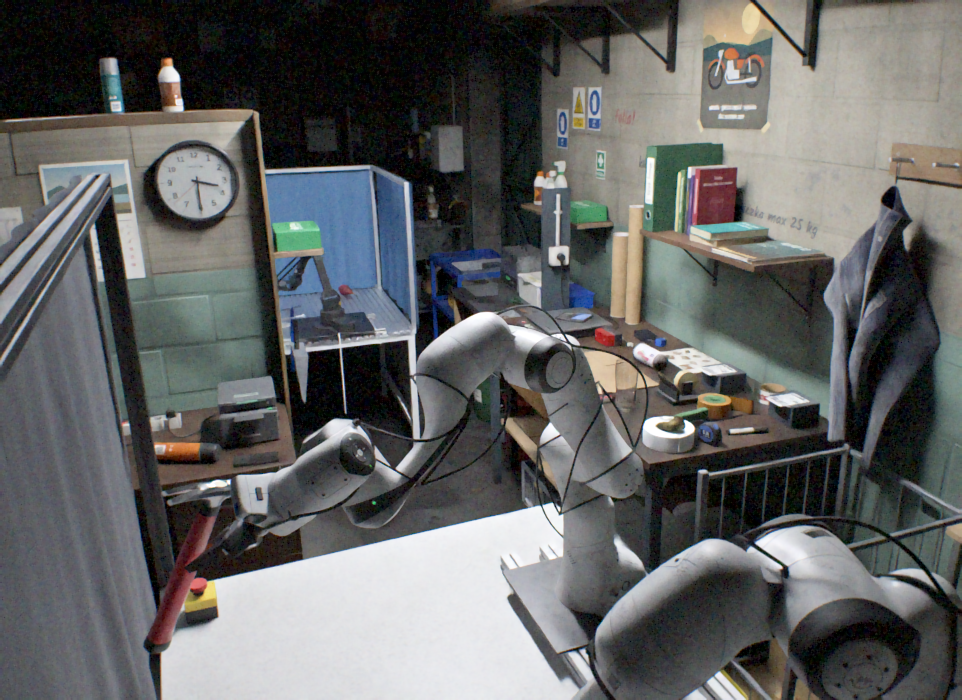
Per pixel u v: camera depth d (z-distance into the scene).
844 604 0.696
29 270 0.724
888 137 2.252
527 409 4.123
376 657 1.629
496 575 1.888
